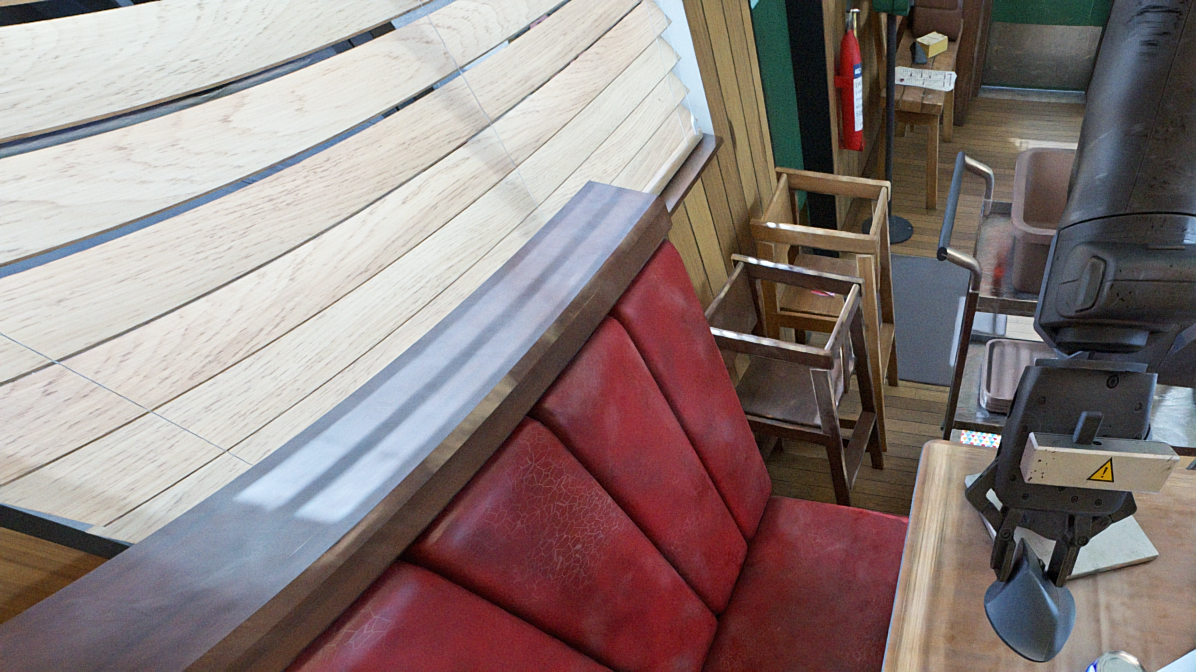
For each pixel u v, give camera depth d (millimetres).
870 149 3195
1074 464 281
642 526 768
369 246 679
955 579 800
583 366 622
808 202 2569
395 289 710
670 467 804
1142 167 248
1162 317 247
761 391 1382
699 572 931
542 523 577
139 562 400
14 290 498
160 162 546
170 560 402
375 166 683
